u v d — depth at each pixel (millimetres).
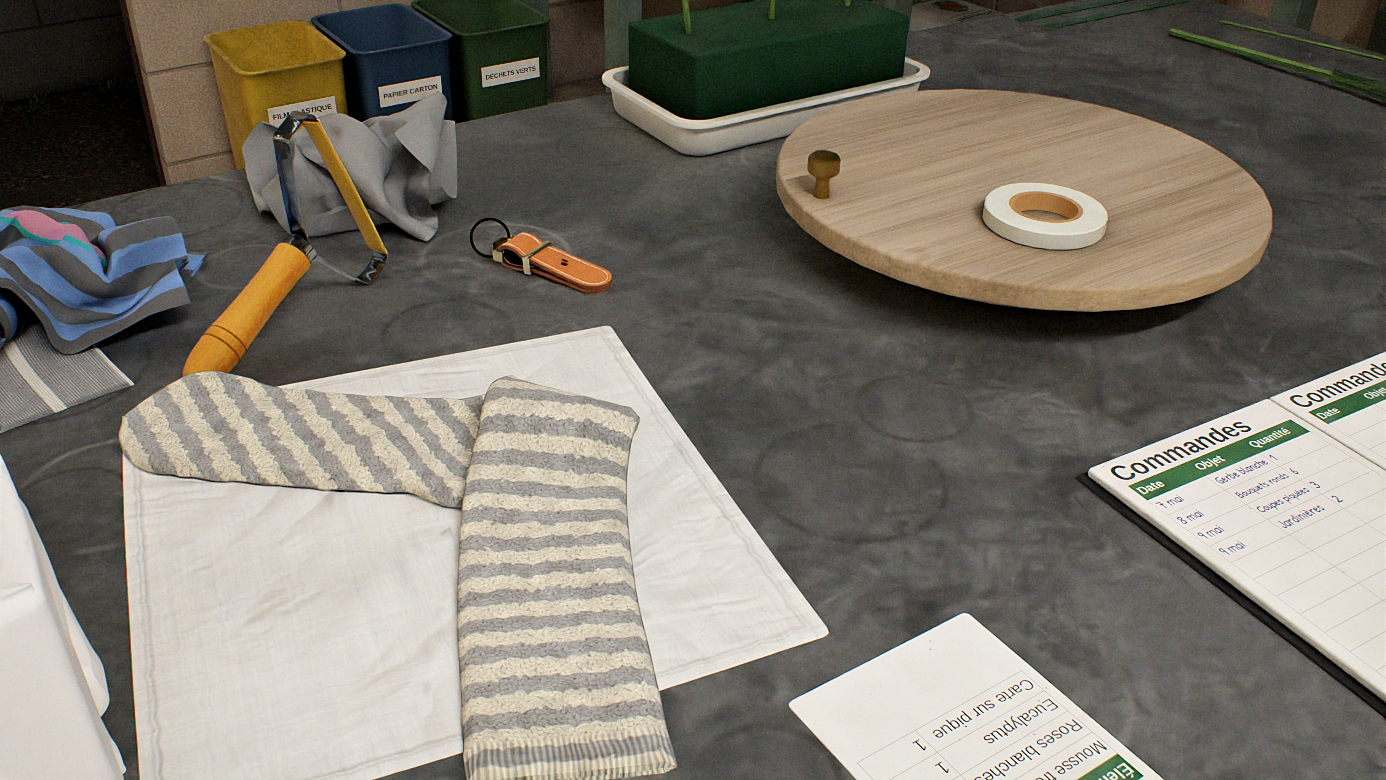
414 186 881
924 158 891
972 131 938
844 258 868
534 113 1097
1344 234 918
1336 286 847
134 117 3521
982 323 794
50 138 3383
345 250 867
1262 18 1402
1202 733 509
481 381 726
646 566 592
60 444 667
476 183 967
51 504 624
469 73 2636
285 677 527
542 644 533
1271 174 1013
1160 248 775
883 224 797
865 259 777
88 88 3729
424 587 576
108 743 327
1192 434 679
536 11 2727
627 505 631
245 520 615
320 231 877
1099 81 1199
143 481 640
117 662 533
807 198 829
